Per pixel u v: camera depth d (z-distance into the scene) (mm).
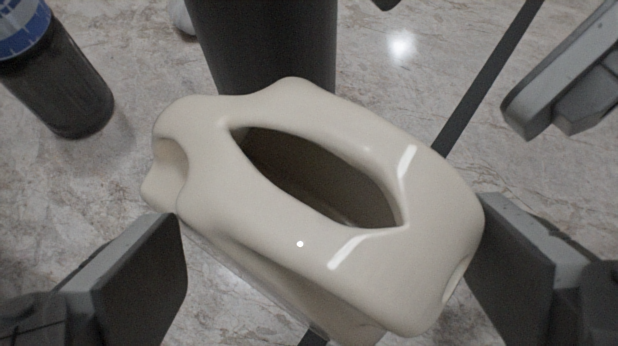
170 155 131
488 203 87
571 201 332
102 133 376
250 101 93
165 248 92
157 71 404
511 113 82
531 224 75
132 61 411
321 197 154
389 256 72
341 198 142
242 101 94
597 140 354
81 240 334
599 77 77
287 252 73
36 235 338
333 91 316
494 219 80
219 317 305
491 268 83
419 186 76
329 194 146
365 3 431
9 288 320
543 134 359
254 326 302
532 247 67
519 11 419
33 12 275
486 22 414
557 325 62
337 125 83
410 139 80
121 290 71
